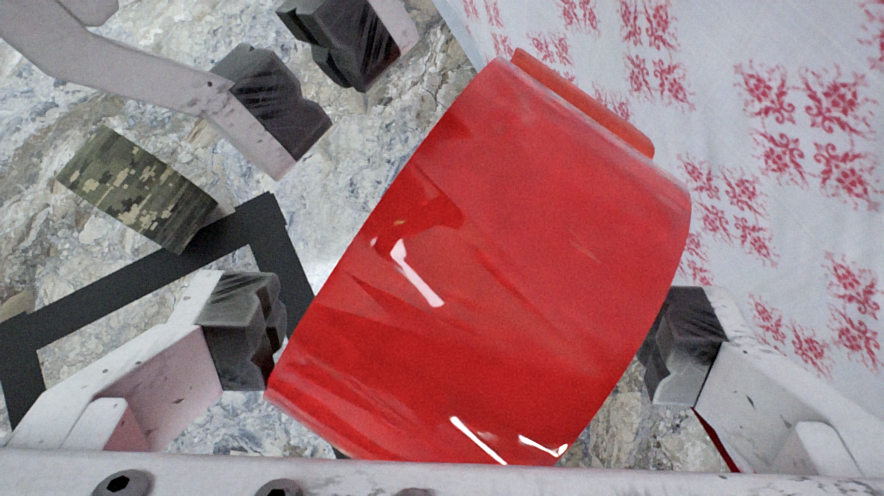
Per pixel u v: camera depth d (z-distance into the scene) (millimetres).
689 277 359
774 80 205
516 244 96
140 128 564
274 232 518
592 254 99
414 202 95
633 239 102
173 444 468
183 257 518
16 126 578
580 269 97
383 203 95
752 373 94
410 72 558
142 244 526
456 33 1416
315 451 457
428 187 96
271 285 111
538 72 164
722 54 219
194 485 66
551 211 99
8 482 66
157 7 609
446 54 560
